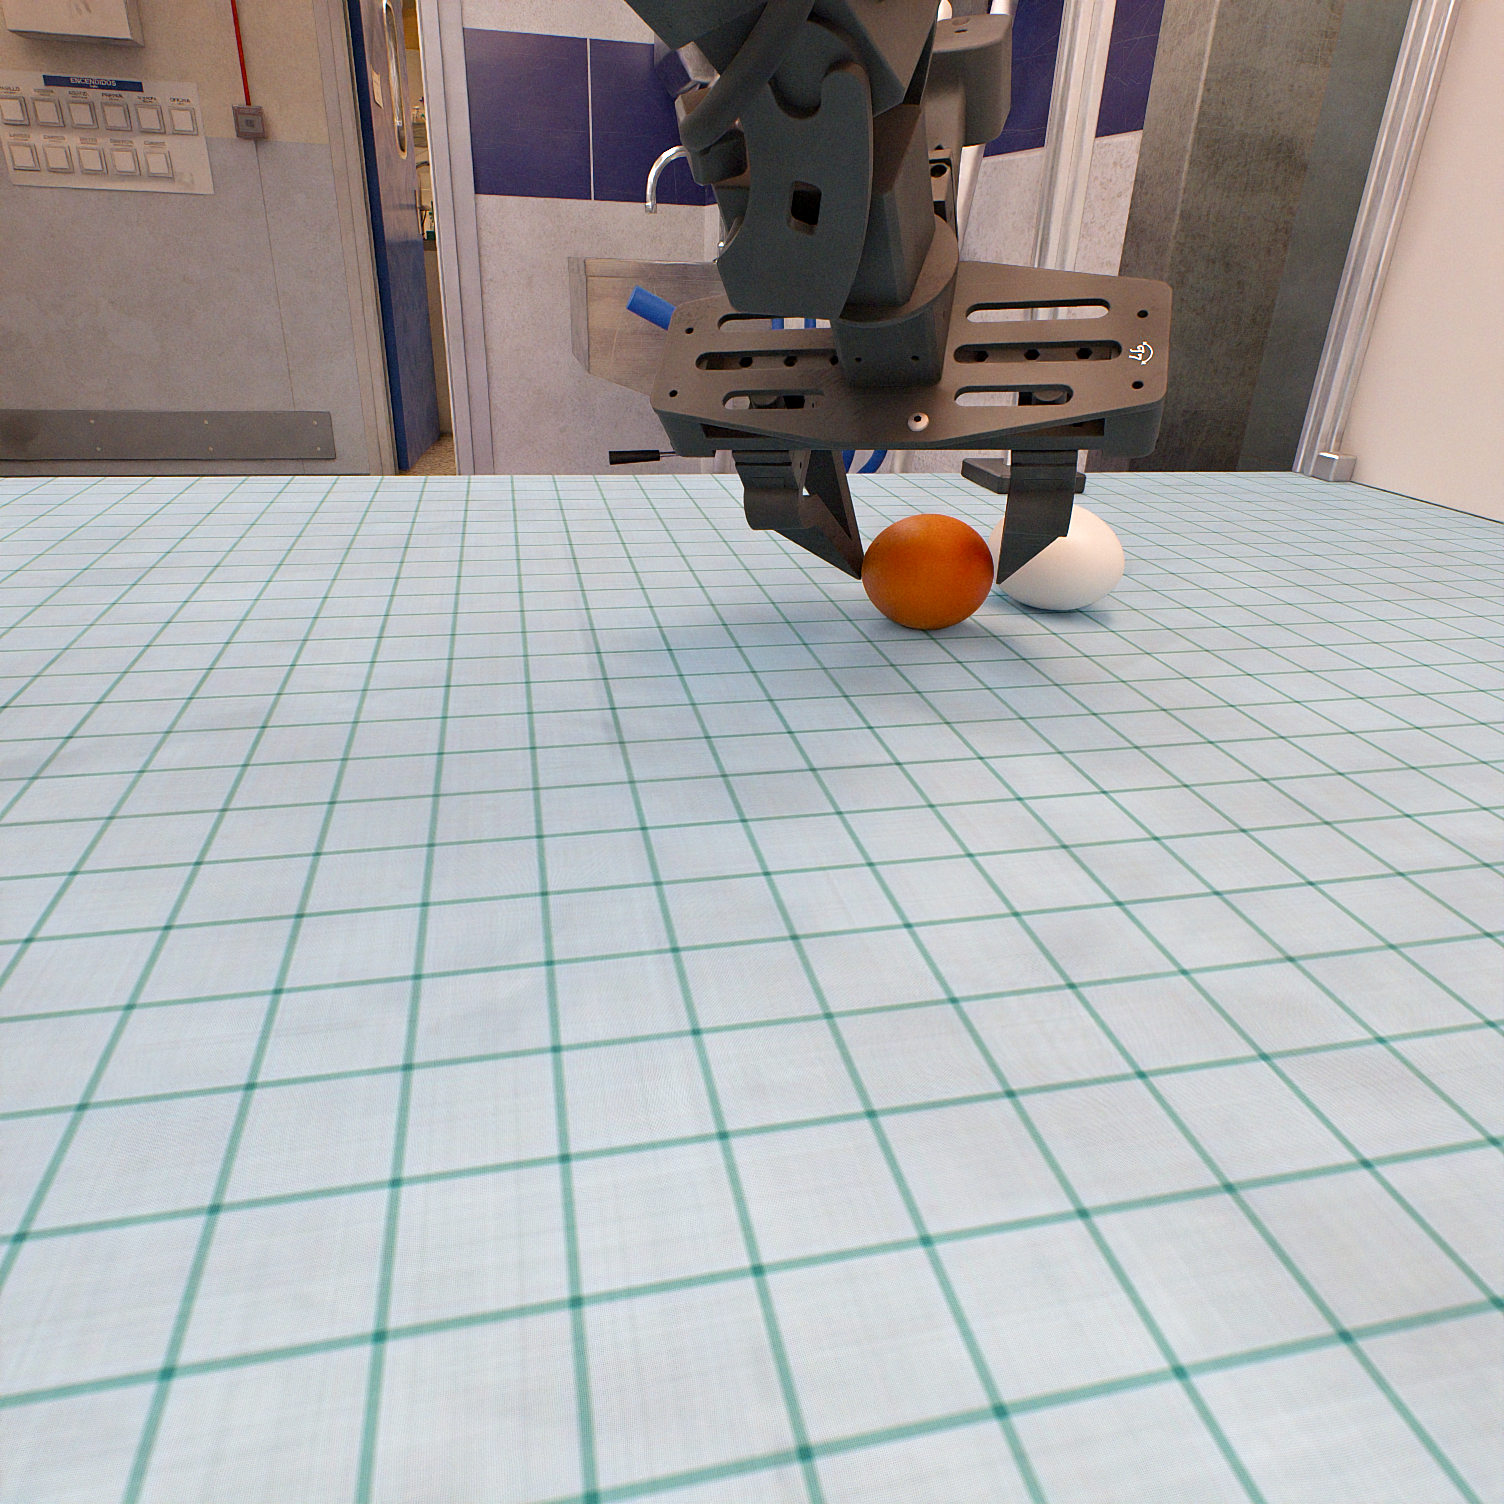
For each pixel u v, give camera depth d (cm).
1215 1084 18.2
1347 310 70.3
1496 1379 13.5
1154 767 29.8
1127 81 87.5
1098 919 22.7
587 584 43.9
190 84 355.5
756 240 24.3
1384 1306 14.4
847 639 38.8
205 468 407.8
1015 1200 15.8
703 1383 13.0
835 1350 13.5
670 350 32.6
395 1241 14.7
